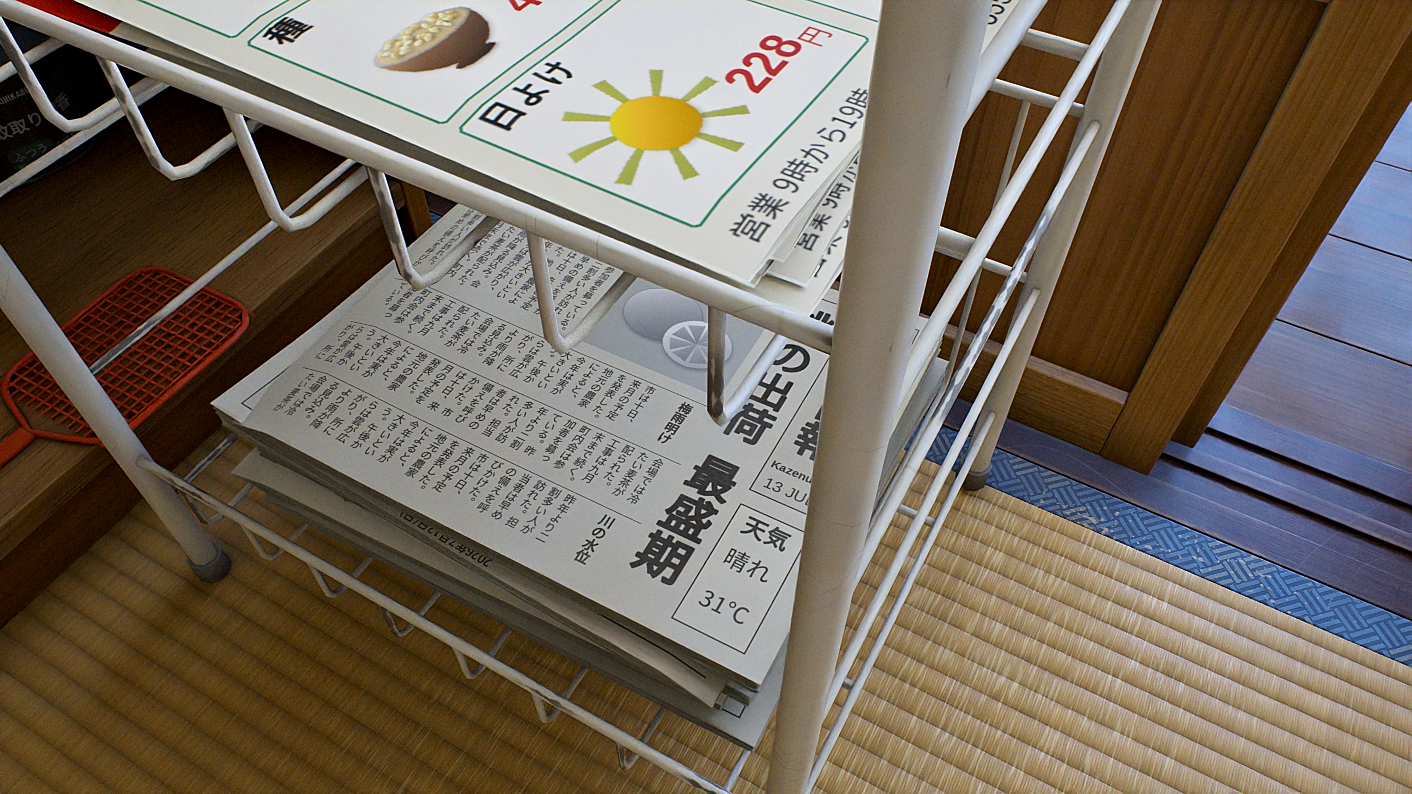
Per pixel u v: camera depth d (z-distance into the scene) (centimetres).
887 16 13.8
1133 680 58.8
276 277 68.9
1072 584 62.7
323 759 56.0
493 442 50.3
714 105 29.0
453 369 53.2
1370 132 49.4
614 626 45.3
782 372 53.0
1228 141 50.6
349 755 56.1
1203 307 56.4
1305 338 75.4
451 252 27.8
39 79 71.5
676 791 54.9
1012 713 57.6
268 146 77.7
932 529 56.2
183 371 63.8
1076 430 67.8
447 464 49.5
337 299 75.7
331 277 74.2
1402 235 82.3
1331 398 71.8
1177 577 63.0
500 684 58.7
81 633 60.7
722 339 21.4
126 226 72.0
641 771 55.6
